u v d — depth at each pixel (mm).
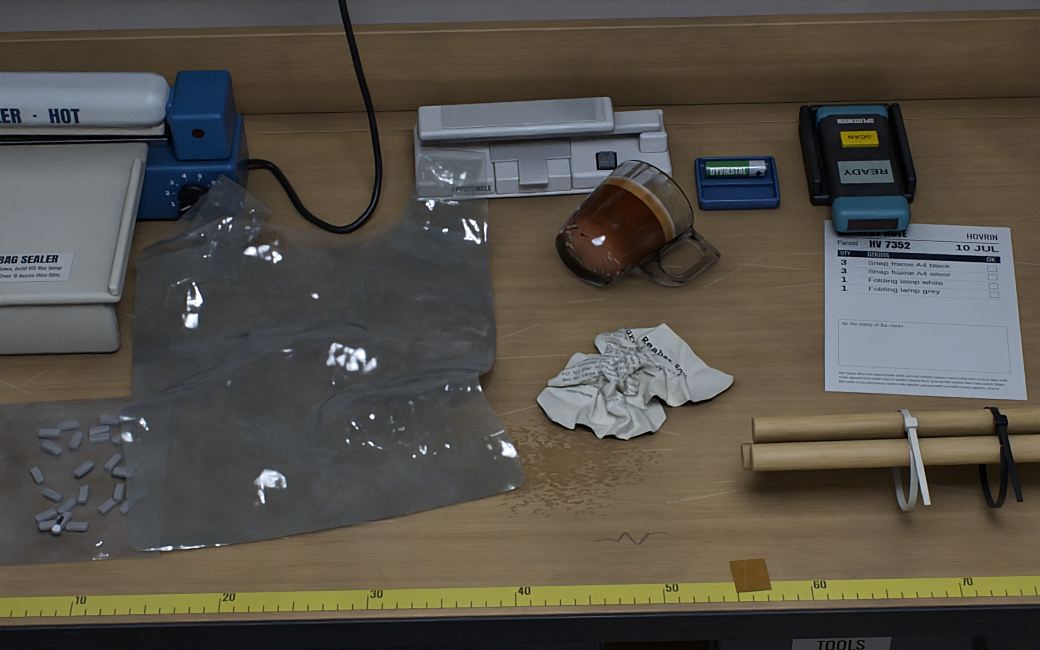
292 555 1548
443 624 1505
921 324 1715
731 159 1860
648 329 1706
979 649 1599
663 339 1695
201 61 1894
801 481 1592
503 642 1520
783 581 1521
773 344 1702
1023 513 1565
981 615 1505
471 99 1927
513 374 1682
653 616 1502
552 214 1826
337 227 1808
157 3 1891
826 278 1758
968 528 1555
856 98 1932
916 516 1565
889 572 1526
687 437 1628
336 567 1539
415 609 1509
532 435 1631
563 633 1514
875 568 1529
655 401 1655
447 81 1912
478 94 1923
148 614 1510
